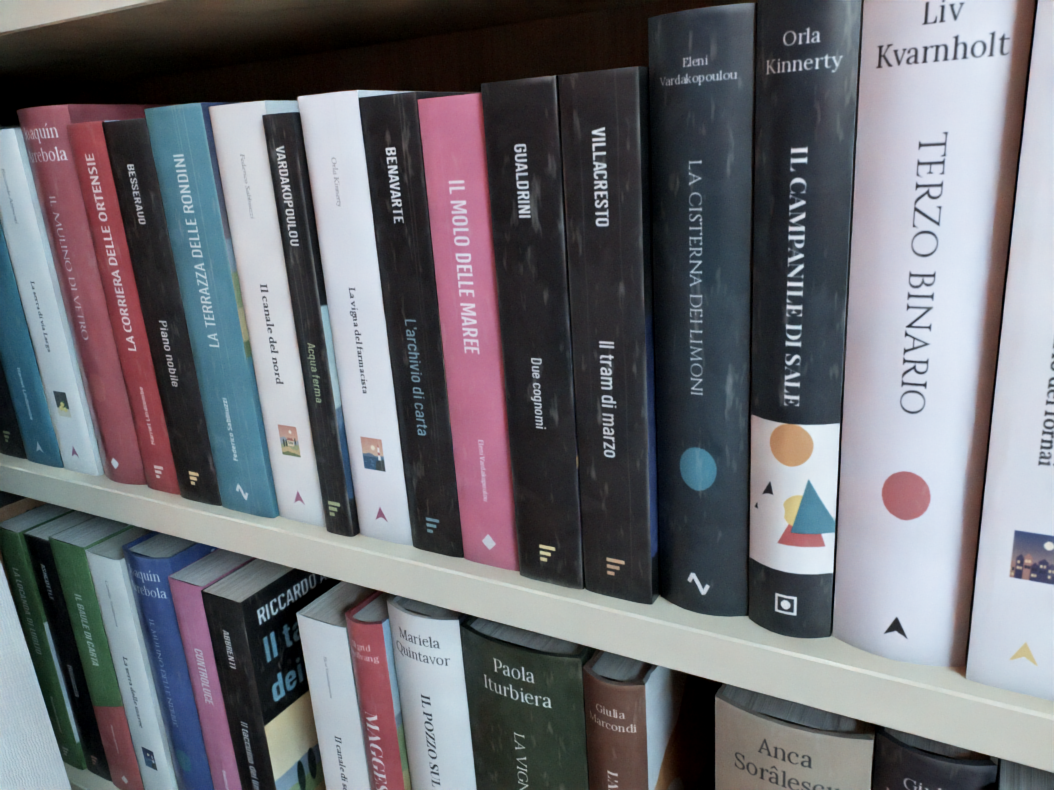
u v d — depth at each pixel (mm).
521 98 295
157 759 583
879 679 283
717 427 299
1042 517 251
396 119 328
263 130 365
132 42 472
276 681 507
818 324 270
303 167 359
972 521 268
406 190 336
